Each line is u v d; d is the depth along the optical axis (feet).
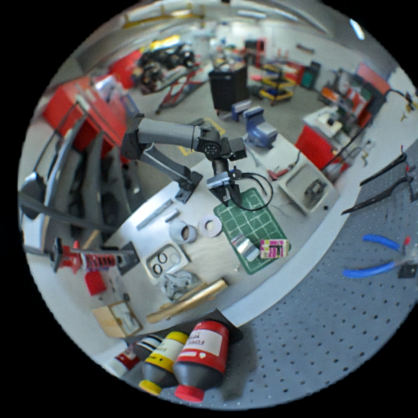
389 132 0.851
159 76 5.491
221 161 1.270
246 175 2.045
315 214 1.788
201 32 9.905
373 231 0.509
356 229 0.743
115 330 0.630
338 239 0.910
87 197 1.883
